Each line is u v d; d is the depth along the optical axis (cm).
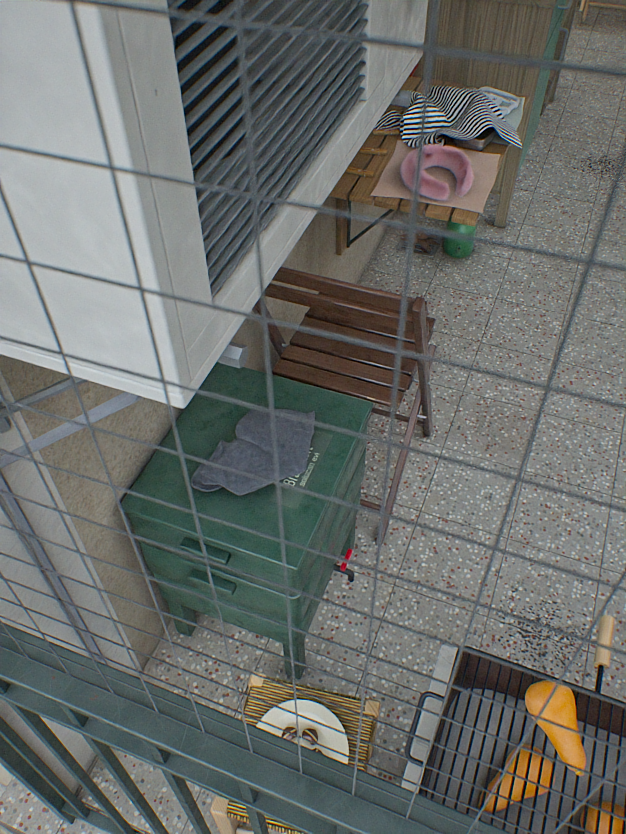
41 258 59.0
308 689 150.7
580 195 315.0
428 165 192.3
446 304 270.3
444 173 192.0
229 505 143.7
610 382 243.3
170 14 19.4
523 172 327.6
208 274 65.8
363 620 189.8
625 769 110.3
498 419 233.6
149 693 67.8
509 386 242.9
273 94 67.6
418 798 66.6
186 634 187.1
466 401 238.9
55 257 58.2
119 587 156.9
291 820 80.0
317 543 147.3
